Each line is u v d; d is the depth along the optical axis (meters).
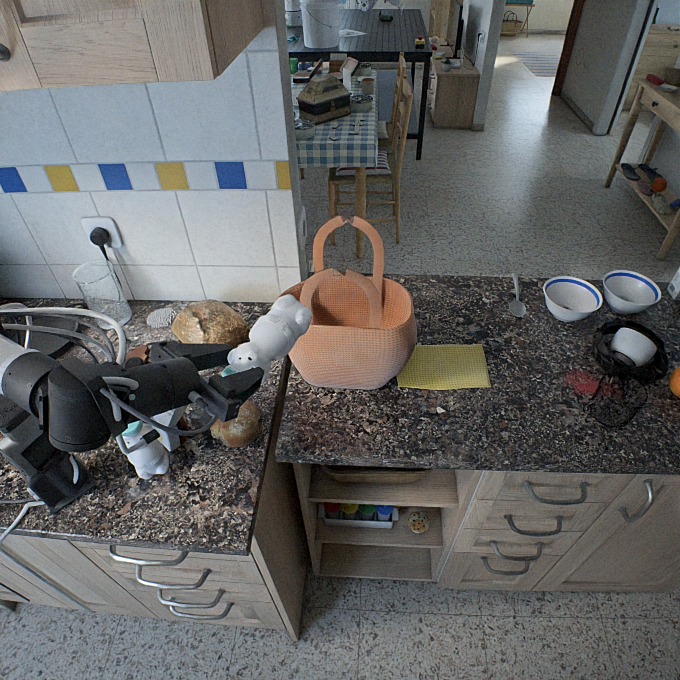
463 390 0.974
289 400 0.966
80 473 0.830
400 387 0.984
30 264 1.166
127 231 1.077
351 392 0.978
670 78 2.872
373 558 1.503
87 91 0.851
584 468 0.848
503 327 1.107
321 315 1.026
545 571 1.298
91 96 0.858
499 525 1.089
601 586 1.378
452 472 1.150
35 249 1.129
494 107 4.853
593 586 1.380
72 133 0.912
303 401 0.963
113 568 1.021
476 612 1.481
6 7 0.486
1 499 0.824
